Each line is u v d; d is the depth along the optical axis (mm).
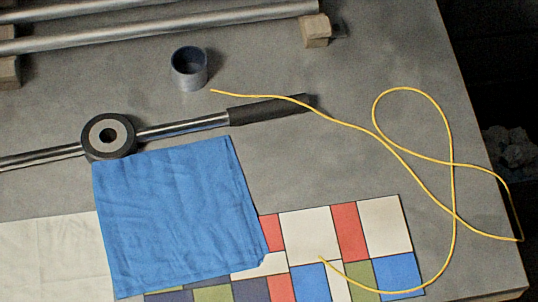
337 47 1182
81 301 1008
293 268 1031
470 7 1641
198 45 1178
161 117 1125
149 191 1071
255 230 1050
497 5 1649
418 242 1054
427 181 1092
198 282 1020
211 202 1066
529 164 1891
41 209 1061
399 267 1035
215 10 1145
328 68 1166
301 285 1022
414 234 1059
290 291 1018
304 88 1150
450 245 1053
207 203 1065
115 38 1130
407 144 1116
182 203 1065
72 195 1071
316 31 1141
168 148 1099
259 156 1103
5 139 1105
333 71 1164
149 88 1145
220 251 1034
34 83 1144
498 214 1073
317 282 1024
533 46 1791
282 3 1150
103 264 1029
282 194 1079
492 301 1056
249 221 1054
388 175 1095
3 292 1009
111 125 1085
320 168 1097
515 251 1051
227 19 1141
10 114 1122
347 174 1094
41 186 1076
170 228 1046
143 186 1074
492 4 1644
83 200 1069
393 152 1107
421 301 1019
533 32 1749
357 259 1038
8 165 1067
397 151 1111
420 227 1063
